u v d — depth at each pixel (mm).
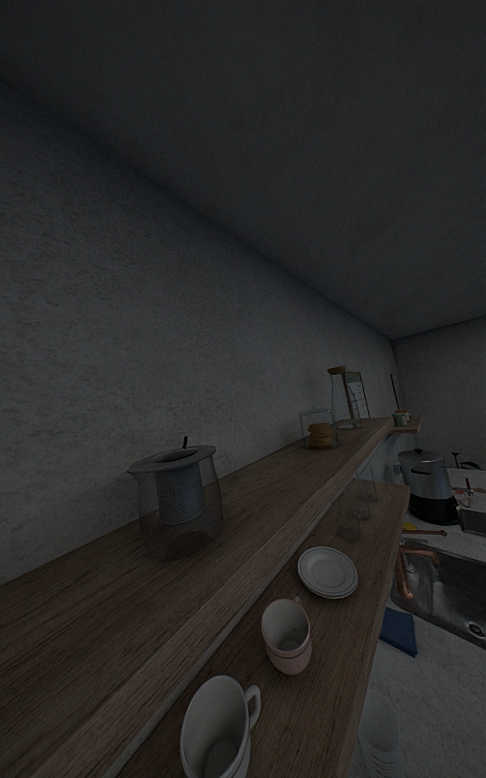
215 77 340
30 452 262
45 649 153
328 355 1070
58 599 196
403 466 1304
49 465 272
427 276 1151
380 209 653
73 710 118
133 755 278
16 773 99
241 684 331
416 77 376
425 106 418
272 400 651
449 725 507
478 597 903
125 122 376
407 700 557
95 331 338
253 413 576
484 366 2291
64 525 272
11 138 306
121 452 333
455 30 330
